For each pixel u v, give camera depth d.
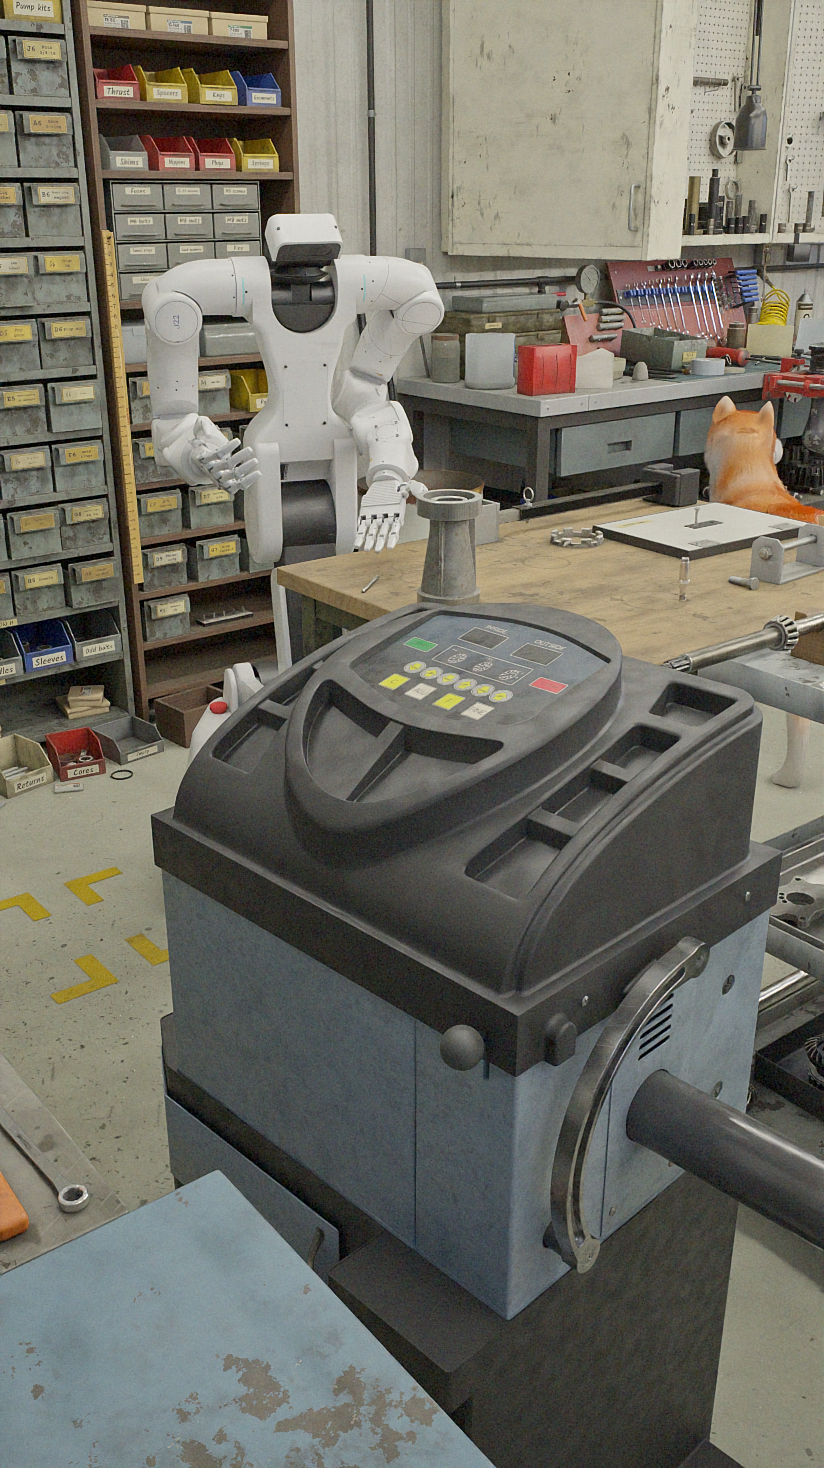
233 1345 0.646
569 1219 1.113
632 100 3.441
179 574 3.723
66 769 3.475
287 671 1.423
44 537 3.429
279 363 2.369
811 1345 1.756
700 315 4.939
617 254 3.602
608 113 3.500
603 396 3.947
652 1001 1.123
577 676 1.244
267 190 3.673
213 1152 1.478
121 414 3.430
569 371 3.912
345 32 3.851
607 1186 1.233
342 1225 1.327
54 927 2.782
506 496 4.565
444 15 4.010
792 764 3.377
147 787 3.447
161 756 3.640
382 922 1.156
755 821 3.239
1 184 3.110
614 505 2.712
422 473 3.975
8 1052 2.372
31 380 3.520
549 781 1.162
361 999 1.201
